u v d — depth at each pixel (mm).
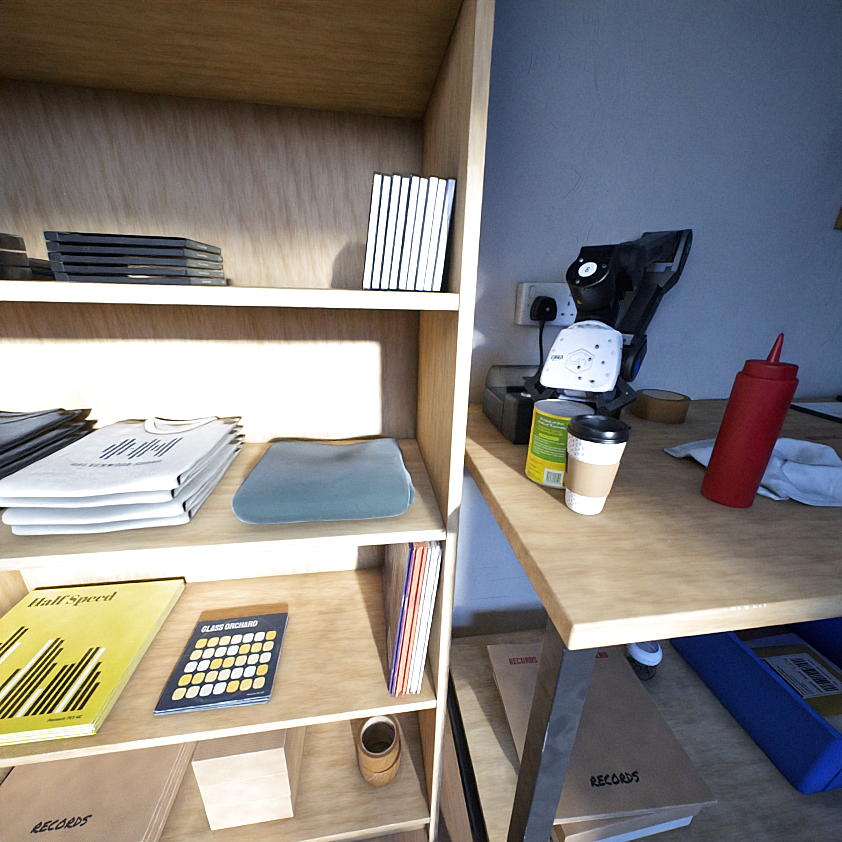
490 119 692
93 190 621
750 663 822
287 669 707
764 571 356
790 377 407
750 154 781
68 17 423
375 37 442
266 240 682
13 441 559
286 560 924
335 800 807
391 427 844
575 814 635
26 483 473
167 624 792
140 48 476
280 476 548
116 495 496
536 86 685
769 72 733
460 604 1094
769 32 710
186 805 792
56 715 599
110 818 718
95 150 604
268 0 389
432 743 726
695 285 862
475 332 825
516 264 788
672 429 728
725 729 852
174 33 445
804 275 894
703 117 743
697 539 400
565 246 790
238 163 637
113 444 607
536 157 724
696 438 685
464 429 483
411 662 644
